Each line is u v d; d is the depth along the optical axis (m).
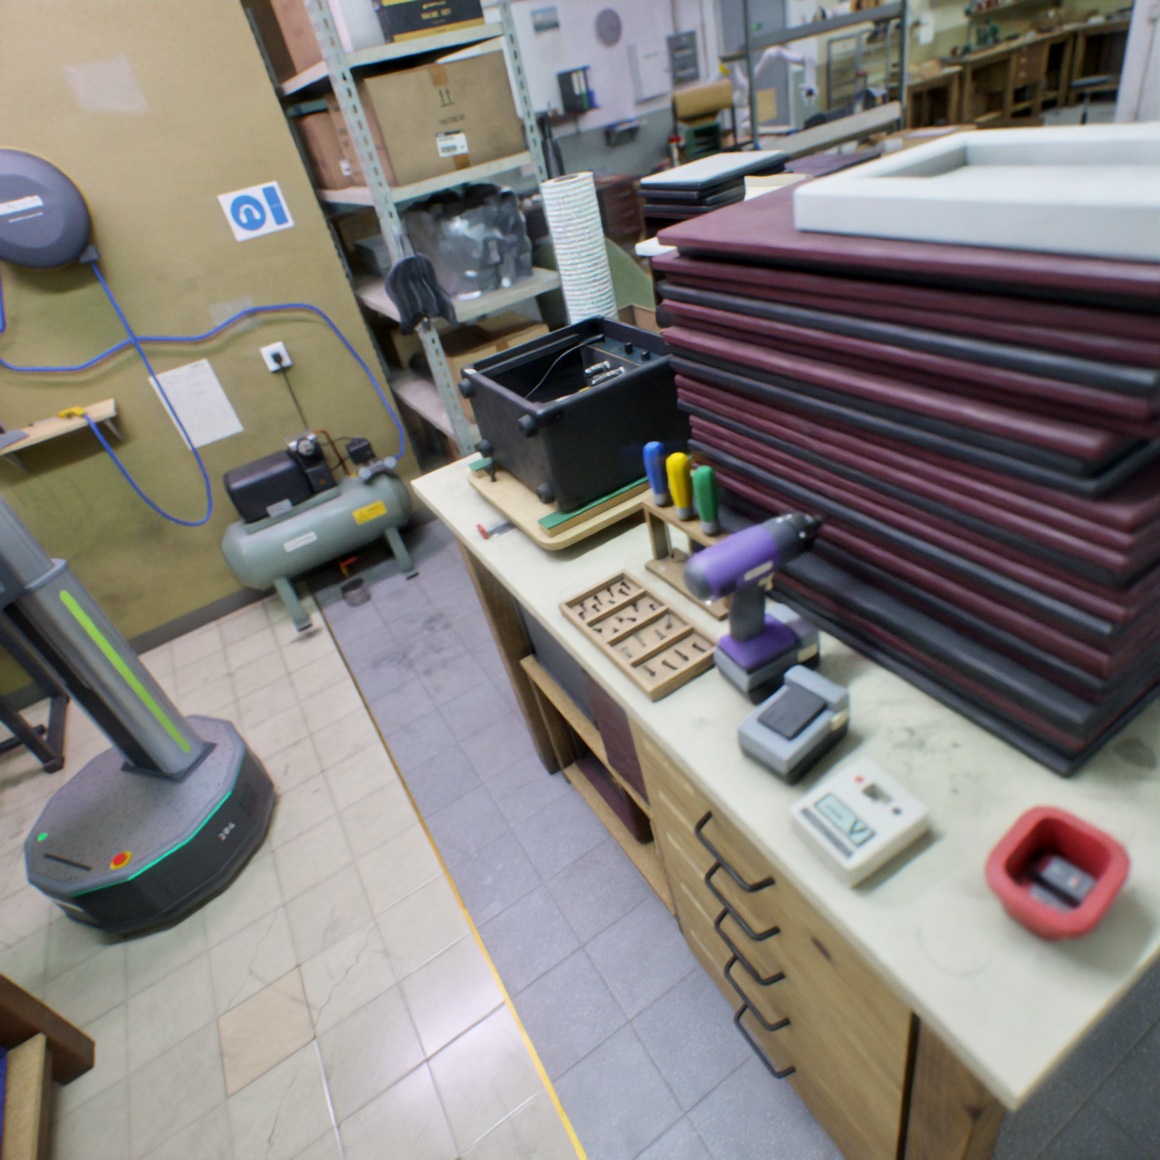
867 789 0.729
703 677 0.939
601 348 1.395
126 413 2.679
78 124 2.296
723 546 0.789
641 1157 1.330
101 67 2.271
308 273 2.804
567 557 1.235
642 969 1.603
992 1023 0.569
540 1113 1.418
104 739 2.643
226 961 1.820
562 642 1.084
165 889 1.859
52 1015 1.614
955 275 0.579
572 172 6.978
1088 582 0.615
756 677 0.859
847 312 0.712
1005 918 0.630
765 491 0.954
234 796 1.975
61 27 2.190
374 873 1.945
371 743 2.351
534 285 2.558
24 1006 1.542
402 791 2.159
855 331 0.703
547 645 1.634
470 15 2.159
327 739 2.408
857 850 0.671
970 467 0.661
